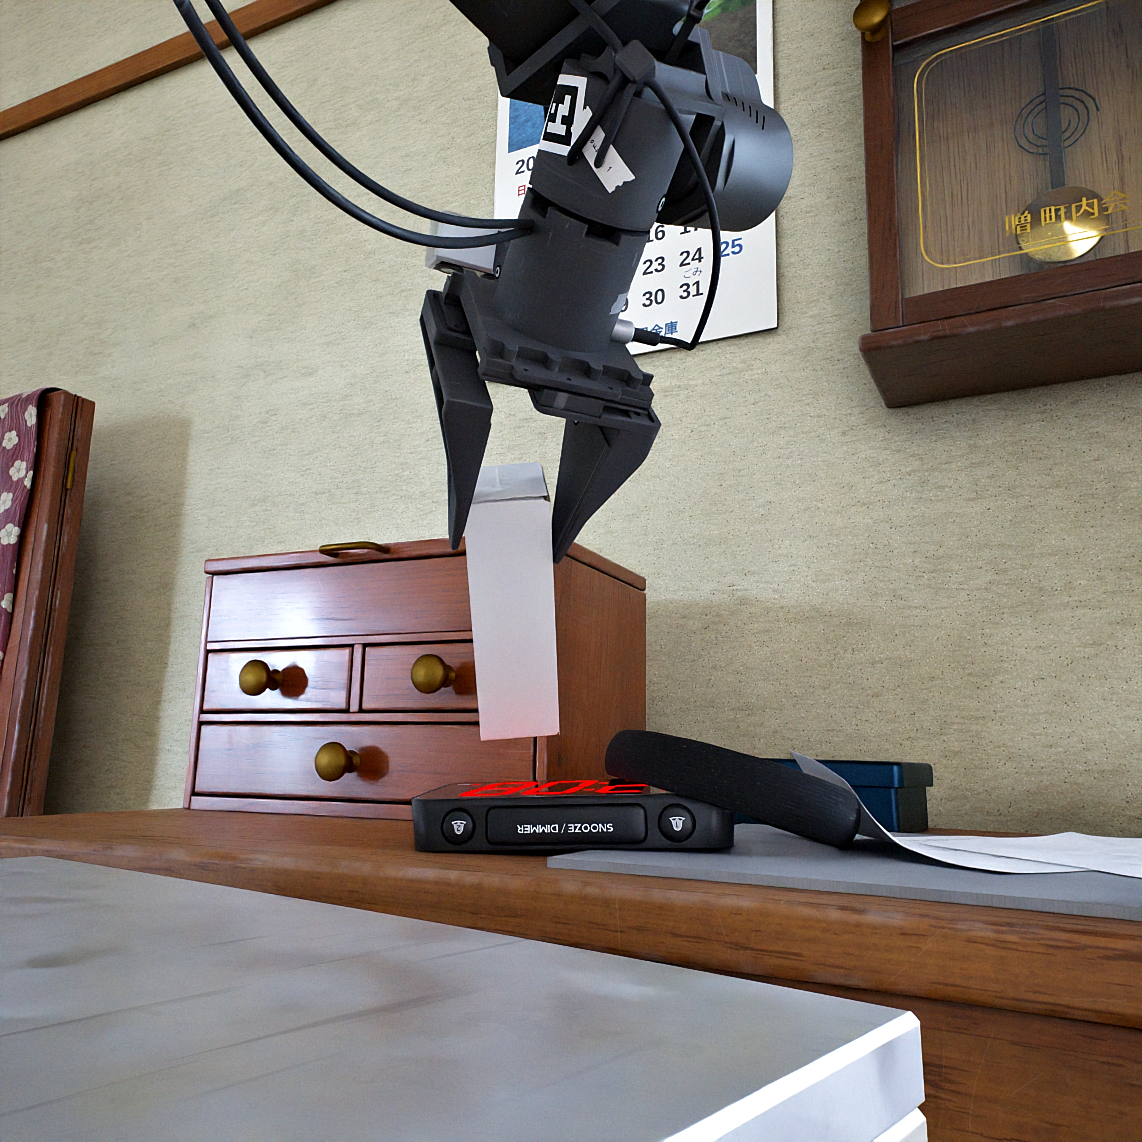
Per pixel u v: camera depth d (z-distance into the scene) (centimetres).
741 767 43.0
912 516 82.4
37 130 157.1
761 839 52.9
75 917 26.2
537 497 45.7
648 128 36.8
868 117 77.0
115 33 151.9
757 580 87.6
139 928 24.6
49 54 159.4
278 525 116.7
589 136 36.6
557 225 39.1
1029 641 76.5
